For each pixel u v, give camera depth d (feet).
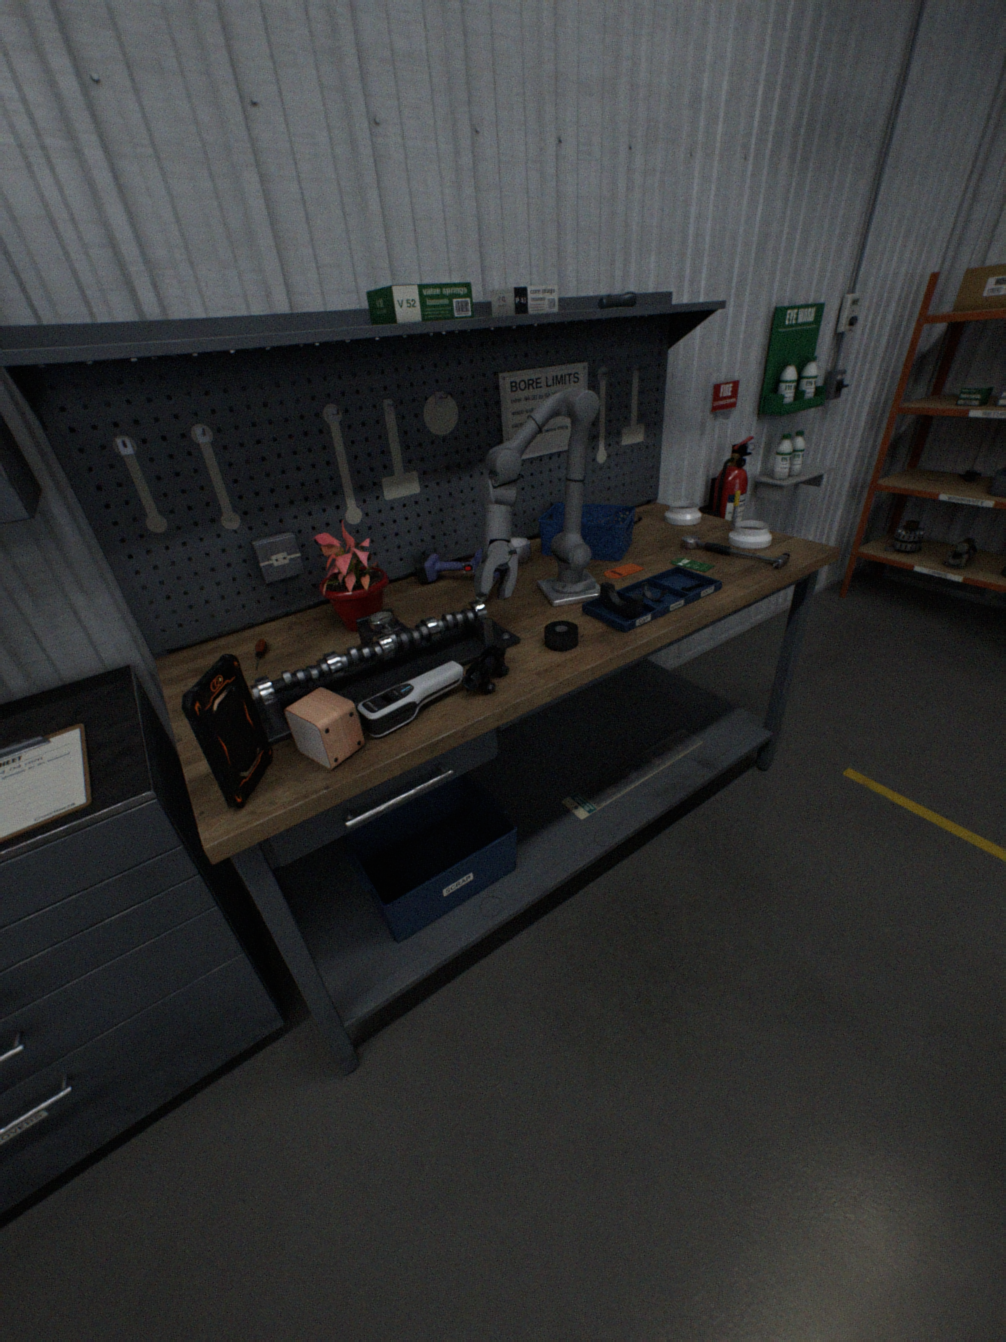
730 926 5.211
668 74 5.037
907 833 5.958
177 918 3.518
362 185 4.026
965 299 8.085
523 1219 3.621
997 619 9.643
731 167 5.834
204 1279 3.525
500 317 4.183
